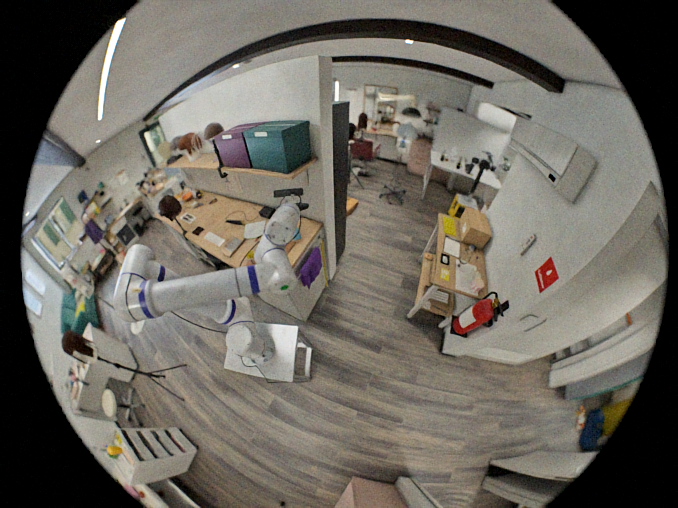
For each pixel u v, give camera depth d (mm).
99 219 1608
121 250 2063
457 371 1409
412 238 2589
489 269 1227
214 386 1241
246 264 1159
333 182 1380
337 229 1869
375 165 4165
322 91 723
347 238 2562
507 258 1002
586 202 328
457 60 1001
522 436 695
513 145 837
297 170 895
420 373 1442
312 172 1119
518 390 1101
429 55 1137
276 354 944
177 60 484
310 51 1411
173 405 960
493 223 1325
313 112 804
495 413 1012
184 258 2260
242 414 1115
